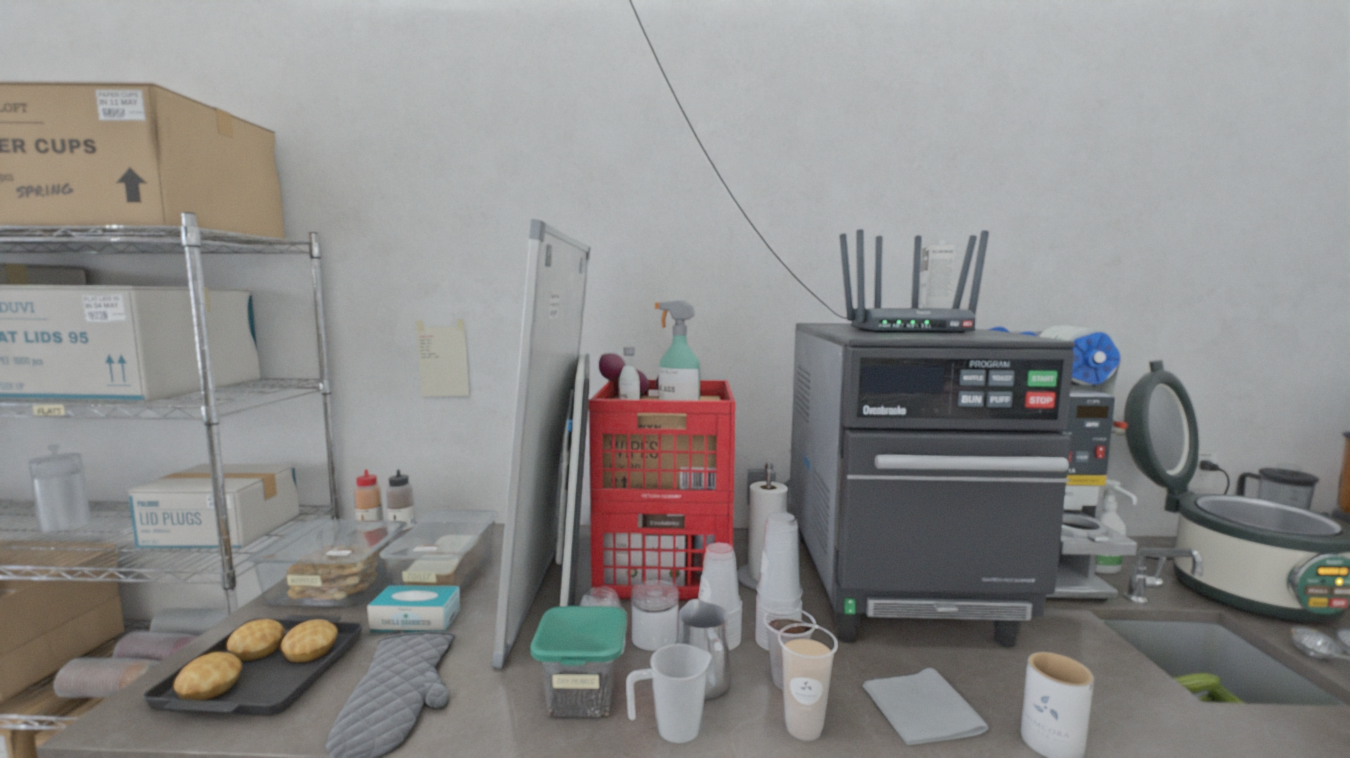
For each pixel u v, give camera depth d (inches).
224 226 58.61
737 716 39.97
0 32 66.90
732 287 68.22
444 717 39.69
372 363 70.95
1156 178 64.96
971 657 46.67
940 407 43.28
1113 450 69.43
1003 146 65.02
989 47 63.63
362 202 68.25
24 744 60.69
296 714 39.88
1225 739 38.19
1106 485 60.35
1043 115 64.43
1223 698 50.10
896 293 67.69
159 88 51.32
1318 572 49.61
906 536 43.94
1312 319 66.54
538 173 67.12
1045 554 43.78
